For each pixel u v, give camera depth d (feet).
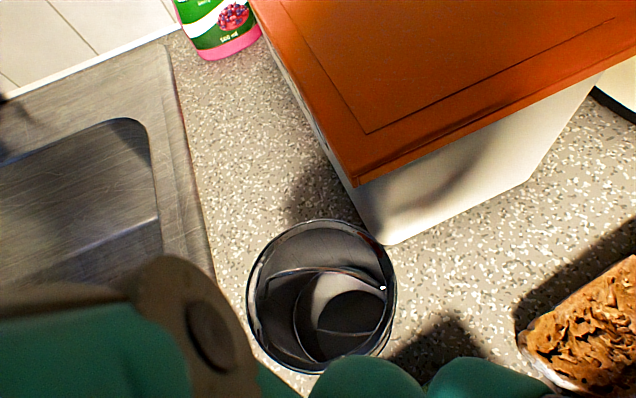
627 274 0.685
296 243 0.684
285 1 0.669
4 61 1.339
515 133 0.603
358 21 0.603
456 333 0.746
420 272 0.816
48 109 1.352
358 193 0.644
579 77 0.501
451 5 0.577
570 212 0.812
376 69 0.545
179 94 1.258
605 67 0.507
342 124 0.513
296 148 1.047
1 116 1.386
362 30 0.591
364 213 0.728
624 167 0.835
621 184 0.819
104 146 1.332
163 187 1.068
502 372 0.303
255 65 1.249
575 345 0.653
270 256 0.645
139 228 1.719
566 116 0.630
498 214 0.842
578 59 0.485
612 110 0.880
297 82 0.575
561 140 0.896
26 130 1.319
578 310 0.675
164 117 1.207
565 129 0.908
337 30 0.603
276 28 0.642
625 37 0.486
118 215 1.633
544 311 0.733
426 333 0.757
